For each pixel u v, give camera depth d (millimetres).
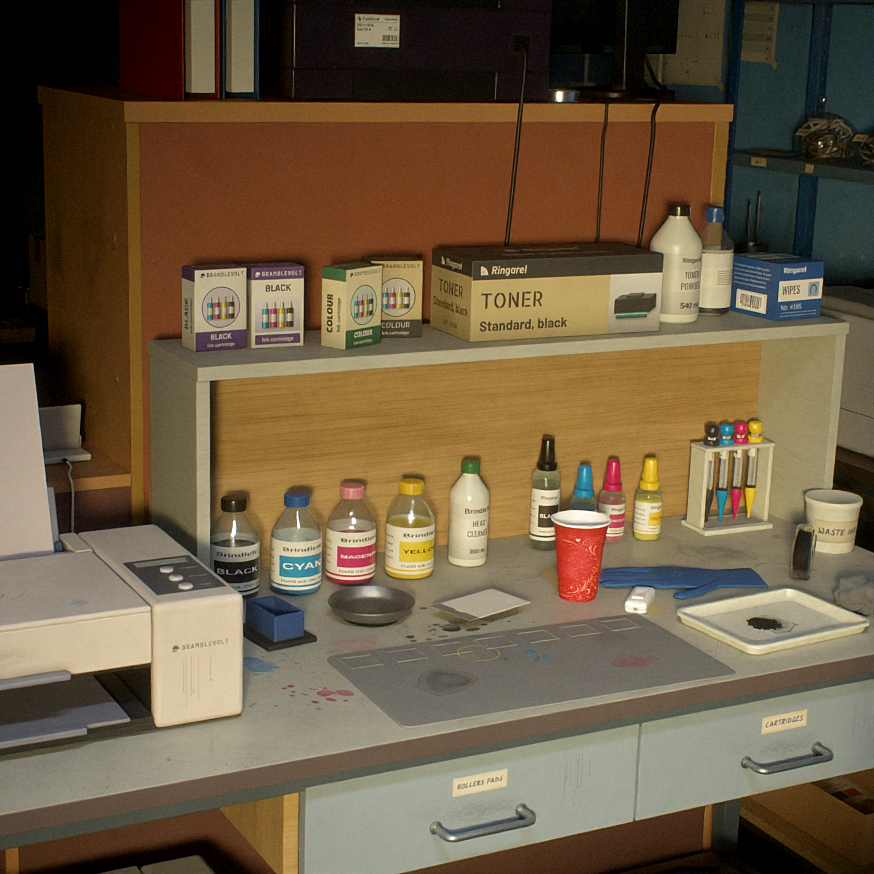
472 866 2762
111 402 2500
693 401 2695
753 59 4937
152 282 2397
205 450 2141
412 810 1911
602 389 2609
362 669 2041
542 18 2583
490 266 2306
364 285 2247
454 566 2443
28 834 1704
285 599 2284
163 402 2231
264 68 2506
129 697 1894
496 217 2627
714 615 2264
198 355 2178
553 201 2667
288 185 2458
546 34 2592
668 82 5306
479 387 2508
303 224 2482
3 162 8269
